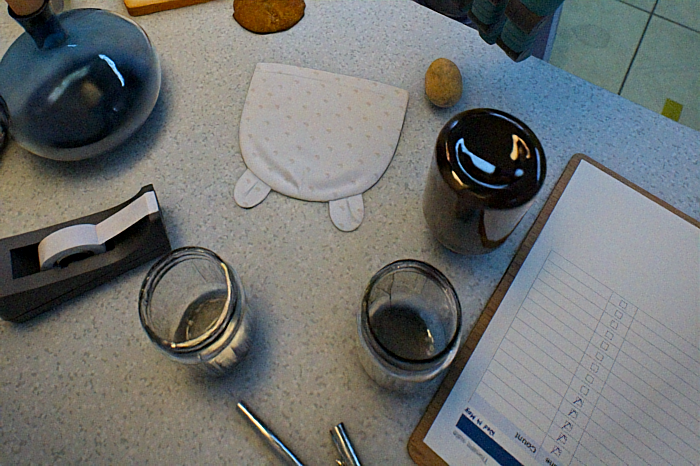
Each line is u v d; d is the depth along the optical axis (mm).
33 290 495
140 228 529
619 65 1721
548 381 478
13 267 503
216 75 680
